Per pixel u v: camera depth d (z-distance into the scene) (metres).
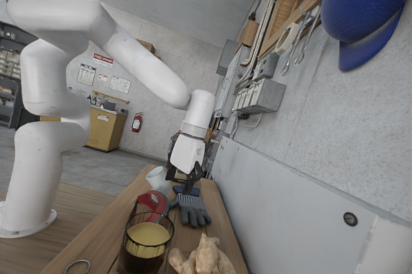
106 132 3.205
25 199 0.432
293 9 0.974
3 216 0.433
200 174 0.425
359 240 0.205
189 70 3.698
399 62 0.297
